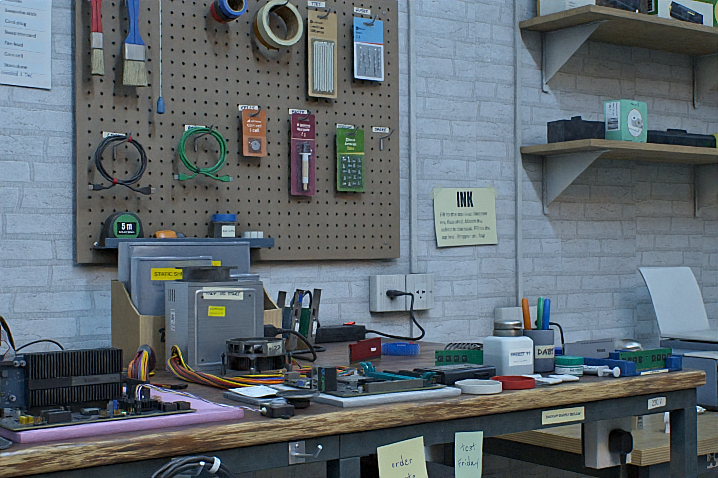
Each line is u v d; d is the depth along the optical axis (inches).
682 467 69.10
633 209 119.20
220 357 69.59
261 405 52.02
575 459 87.24
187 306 68.33
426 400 56.53
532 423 60.92
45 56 80.21
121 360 50.07
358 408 53.88
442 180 102.96
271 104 90.80
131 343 72.65
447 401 56.84
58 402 48.27
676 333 107.07
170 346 70.37
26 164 79.35
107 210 82.09
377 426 54.03
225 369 67.55
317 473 94.13
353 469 53.57
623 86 118.46
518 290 108.22
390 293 96.96
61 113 80.96
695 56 125.23
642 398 66.51
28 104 79.49
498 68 107.44
